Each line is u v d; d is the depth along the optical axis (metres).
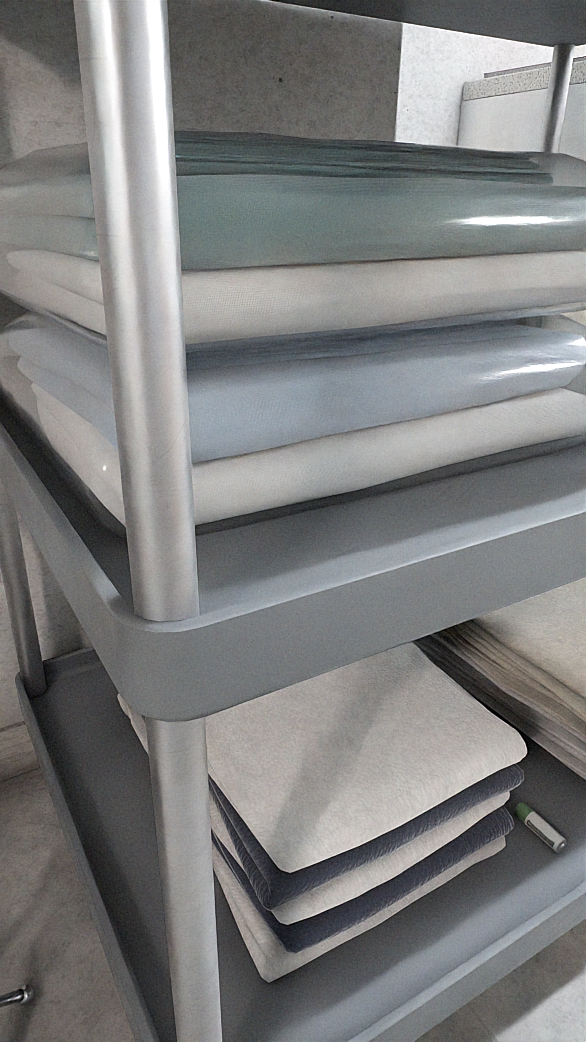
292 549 0.358
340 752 0.526
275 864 0.475
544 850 0.608
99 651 0.295
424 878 0.534
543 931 0.530
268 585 0.324
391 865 0.511
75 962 0.660
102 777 0.678
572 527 0.349
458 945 0.529
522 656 0.703
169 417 0.223
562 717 0.668
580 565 0.366
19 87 0.614
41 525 0.364
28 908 0.709
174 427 0.226
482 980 0.505
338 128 0.779
